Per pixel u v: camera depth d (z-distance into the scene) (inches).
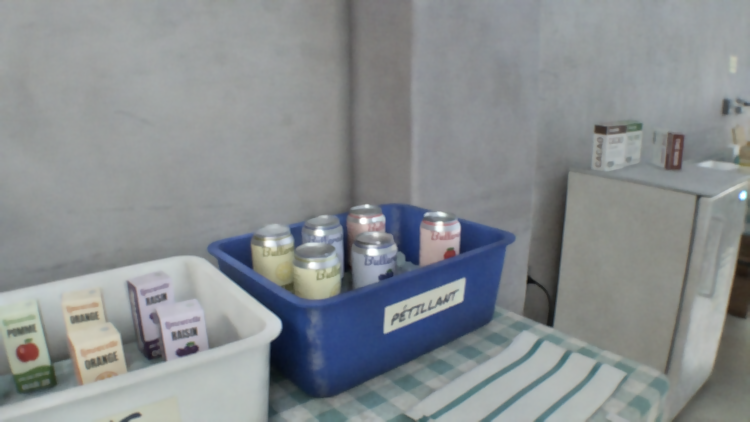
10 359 22.35
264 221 46.43
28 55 31.85
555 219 76.01
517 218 54.96
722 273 65.12
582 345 32.04
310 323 25.54
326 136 48.59
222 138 42.35
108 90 35.89
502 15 47.28
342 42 47.45
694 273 57.97
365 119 48.11
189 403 20.53
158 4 36.68
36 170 33.85
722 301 68.64
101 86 35.51
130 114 37.30
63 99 34.03
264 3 41.93
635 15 80.78
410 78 42.65
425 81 43.04
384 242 29.99
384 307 27.94
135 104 37.37
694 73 102.08
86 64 34.49
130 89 36.89
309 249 29.17
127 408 18.90
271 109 44.54
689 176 64.06
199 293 30.01
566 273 72.70
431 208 46.53
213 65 40.50
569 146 74.58
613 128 65.45
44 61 32.62
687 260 58.75
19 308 22.67
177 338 22.74
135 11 35.76
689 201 57.17
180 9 37.80
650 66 87.38
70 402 17.42
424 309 30.15
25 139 32.95
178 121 39.75
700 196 57.48
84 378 20.00
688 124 104.27
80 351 19.74
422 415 25.63
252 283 29.09
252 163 44.53
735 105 116.89
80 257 37.04
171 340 22.62
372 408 26.56
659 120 93.72
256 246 31.57
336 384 27.31
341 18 46.81
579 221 69.68
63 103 34.09
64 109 34.22
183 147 40.46
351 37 47.55
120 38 35.56
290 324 26.68
